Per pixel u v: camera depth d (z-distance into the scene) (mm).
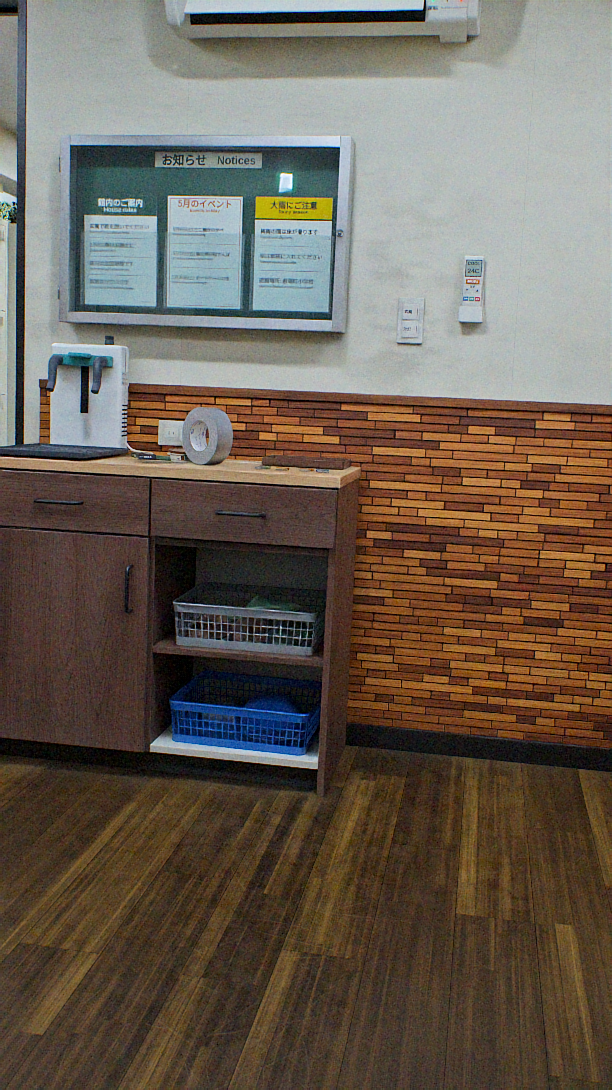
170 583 2669
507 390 2731
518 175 2657
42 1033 1558
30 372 2951
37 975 1711
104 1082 1455
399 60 2670
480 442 2754
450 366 2748
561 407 2699
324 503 2415
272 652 2546
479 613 2816
